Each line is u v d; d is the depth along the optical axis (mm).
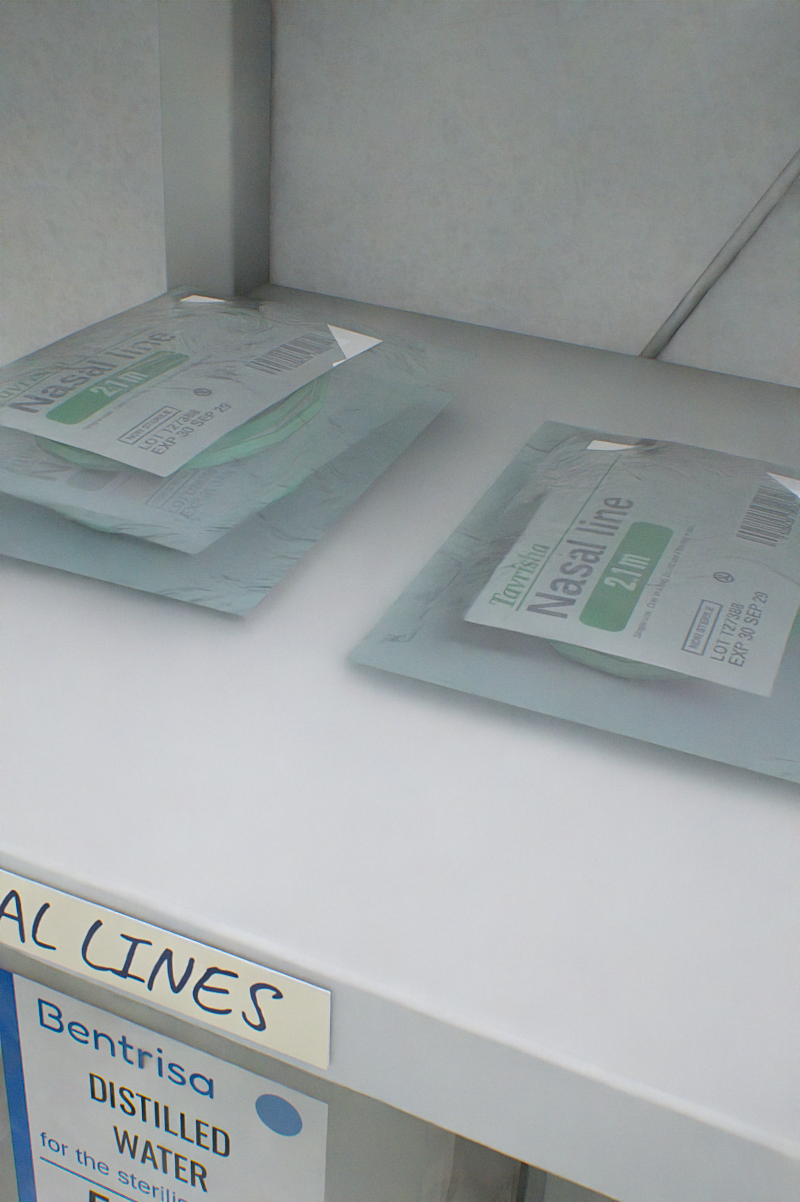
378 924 258
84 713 310
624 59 476
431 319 532
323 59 520
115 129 570
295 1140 434
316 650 335
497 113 502
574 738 310
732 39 459
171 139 520
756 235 482
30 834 275
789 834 285
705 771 302
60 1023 460
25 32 568
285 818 282
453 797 290
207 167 519
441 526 391
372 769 297
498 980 248
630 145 487
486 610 329
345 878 268
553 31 481
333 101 526
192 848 274
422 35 501
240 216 529
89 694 316
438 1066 247
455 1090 248
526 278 524
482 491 411
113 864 269
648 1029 240
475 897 265
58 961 278
